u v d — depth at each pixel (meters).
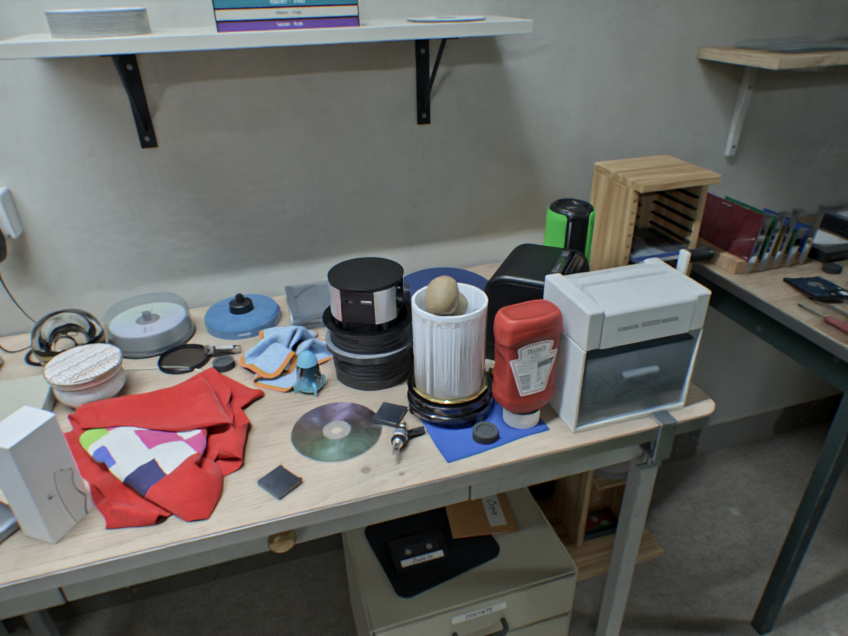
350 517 0.765
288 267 1.121
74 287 1.024
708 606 1.358
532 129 1.135
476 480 0.726
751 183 1.355
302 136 1.017
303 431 0.784
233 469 0.723
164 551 0.634
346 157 1.056
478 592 1.019
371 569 1.064
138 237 1.016
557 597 1.071
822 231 1.282
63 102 0.892
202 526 0.652
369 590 1.027
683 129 1.234
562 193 1.221
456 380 0.752
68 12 0.724
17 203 0.938
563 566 1.061
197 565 0.727
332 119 1.018
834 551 1.479
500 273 0.856
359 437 0.772
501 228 1.217
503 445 0.754
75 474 0.647
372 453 0.747
